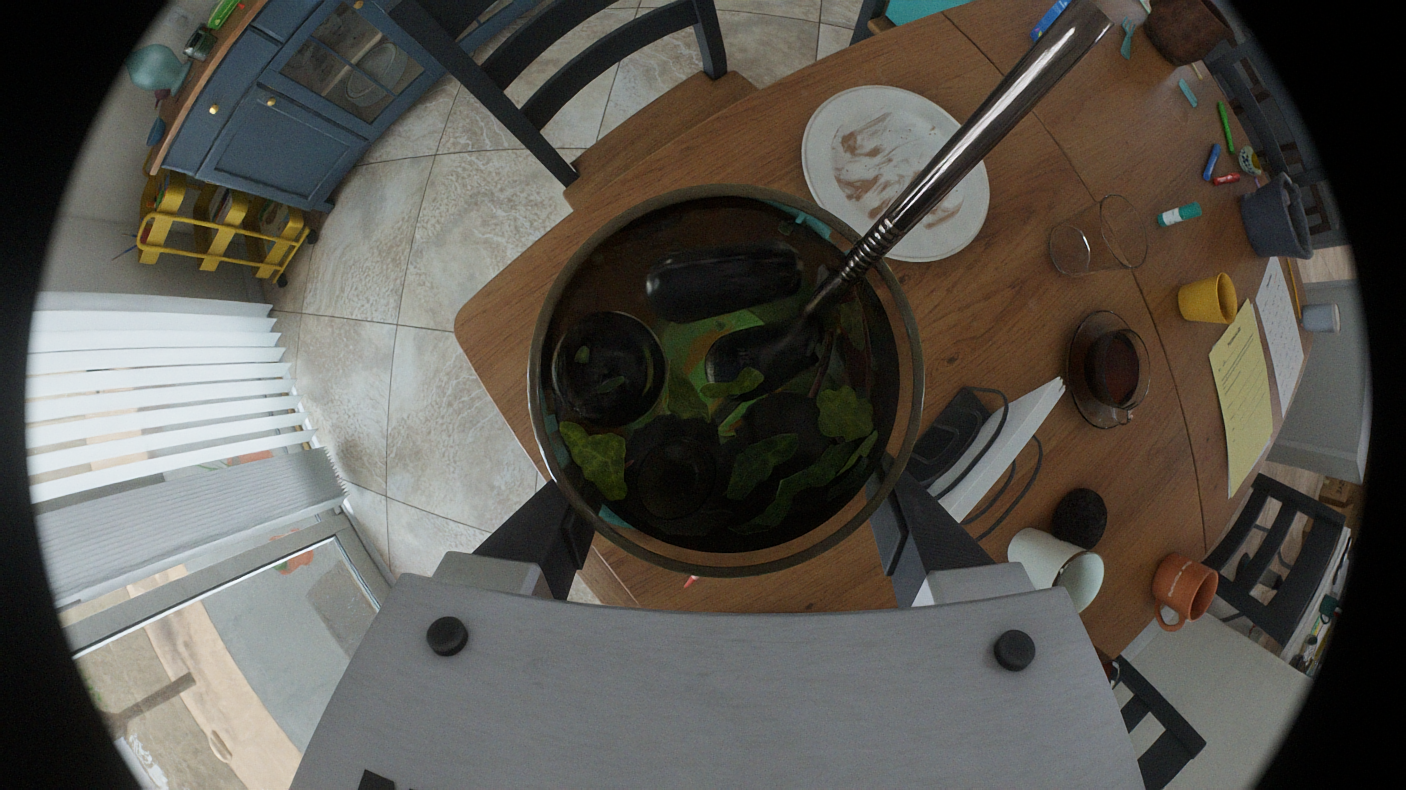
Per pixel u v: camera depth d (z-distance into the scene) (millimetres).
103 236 461
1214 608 959
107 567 325
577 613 56
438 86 1190
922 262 411
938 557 80
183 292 894
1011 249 398
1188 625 920
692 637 53
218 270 1108
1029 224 392
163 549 520
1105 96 350
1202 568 322
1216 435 375
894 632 51
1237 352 352
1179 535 396
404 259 1256
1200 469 384
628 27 511
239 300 1202
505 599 58
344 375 1319
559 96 559
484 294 455
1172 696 760
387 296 1274
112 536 373
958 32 371
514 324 455
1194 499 389
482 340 460
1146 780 310
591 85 1150
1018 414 298
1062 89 361
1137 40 316
